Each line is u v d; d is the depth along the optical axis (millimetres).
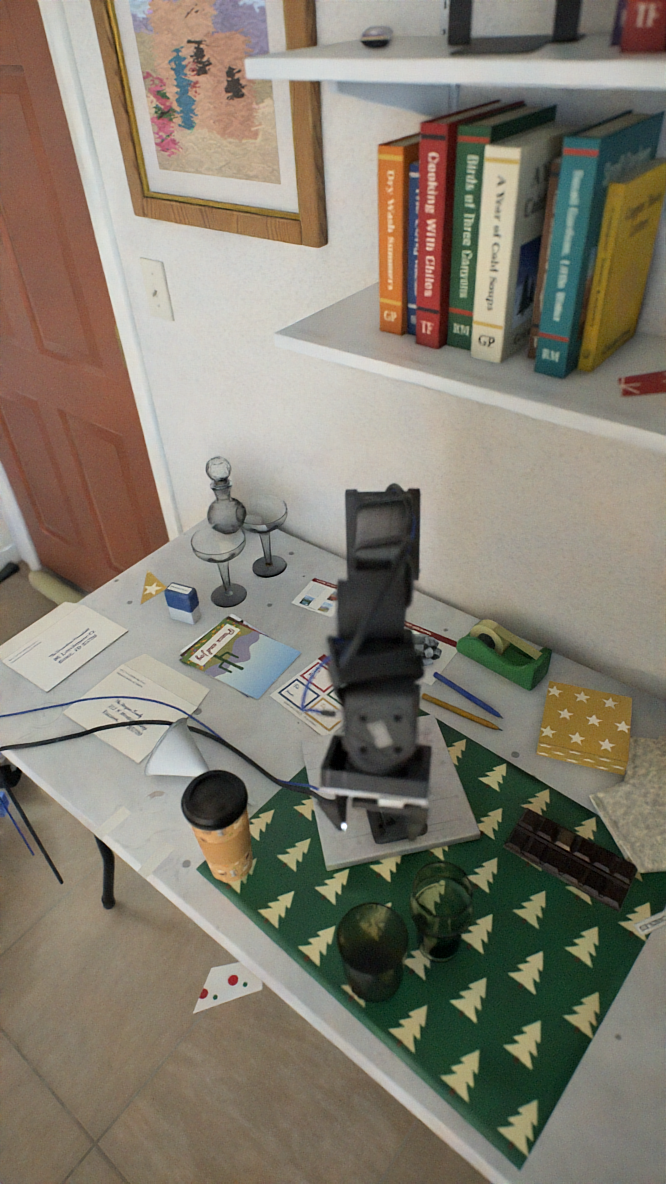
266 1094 1423
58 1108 1424
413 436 1235
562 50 641
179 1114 1406
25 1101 1436
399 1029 832
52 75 1317
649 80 554
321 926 926
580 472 1071
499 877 963
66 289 1656
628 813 1000
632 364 817
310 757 1107
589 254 725
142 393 1650
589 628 1218
